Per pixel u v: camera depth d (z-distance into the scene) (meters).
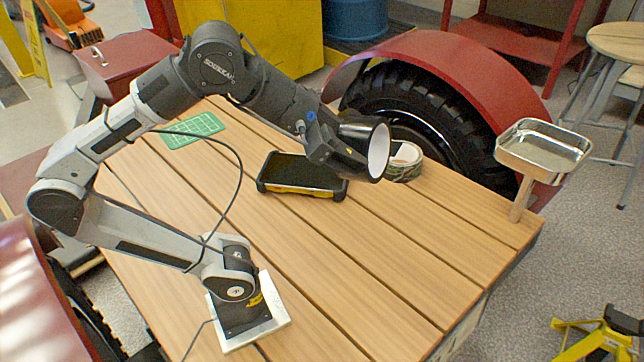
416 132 1.221
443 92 1.069
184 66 0.419
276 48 2.265
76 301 0.969
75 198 0.466
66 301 0.578
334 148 0.468
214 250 0.609
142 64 1.275
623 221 1.569
